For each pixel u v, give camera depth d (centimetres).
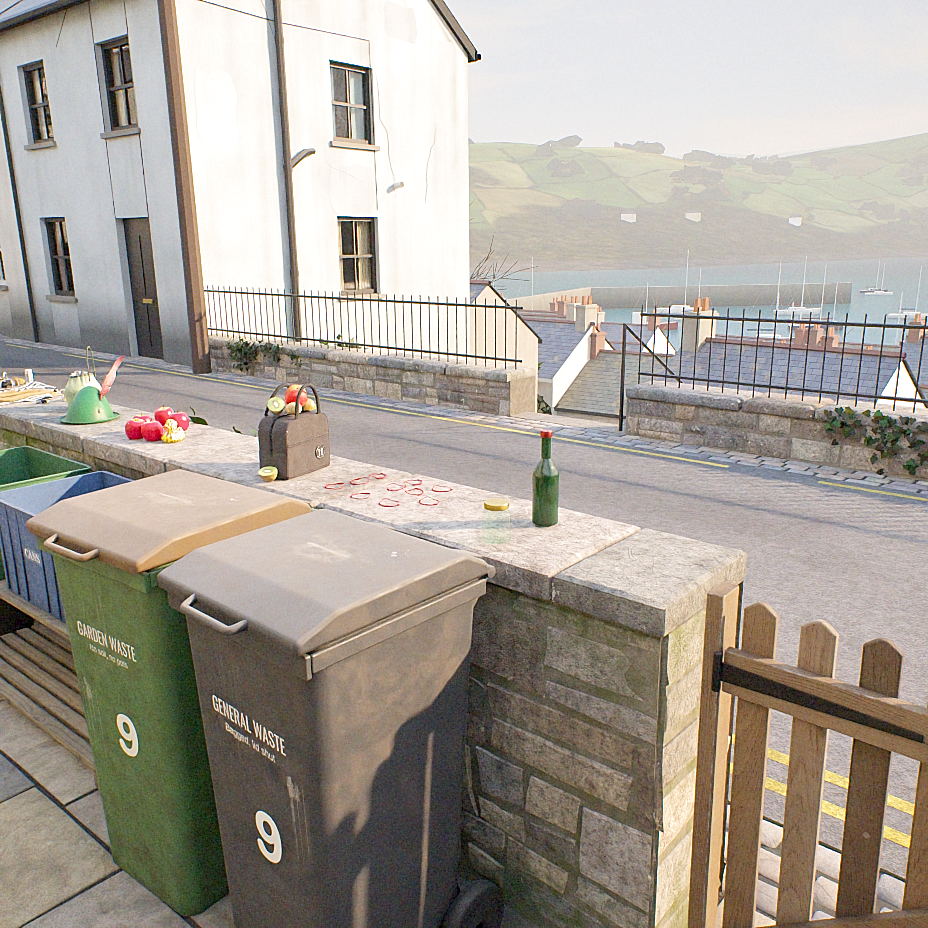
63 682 321.3
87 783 272.5
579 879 204.9
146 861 223.7
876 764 153.4
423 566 168.8
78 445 333.4
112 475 307.4
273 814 171.8
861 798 156.5
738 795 173.3
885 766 152.4
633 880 193.6
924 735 144.4
